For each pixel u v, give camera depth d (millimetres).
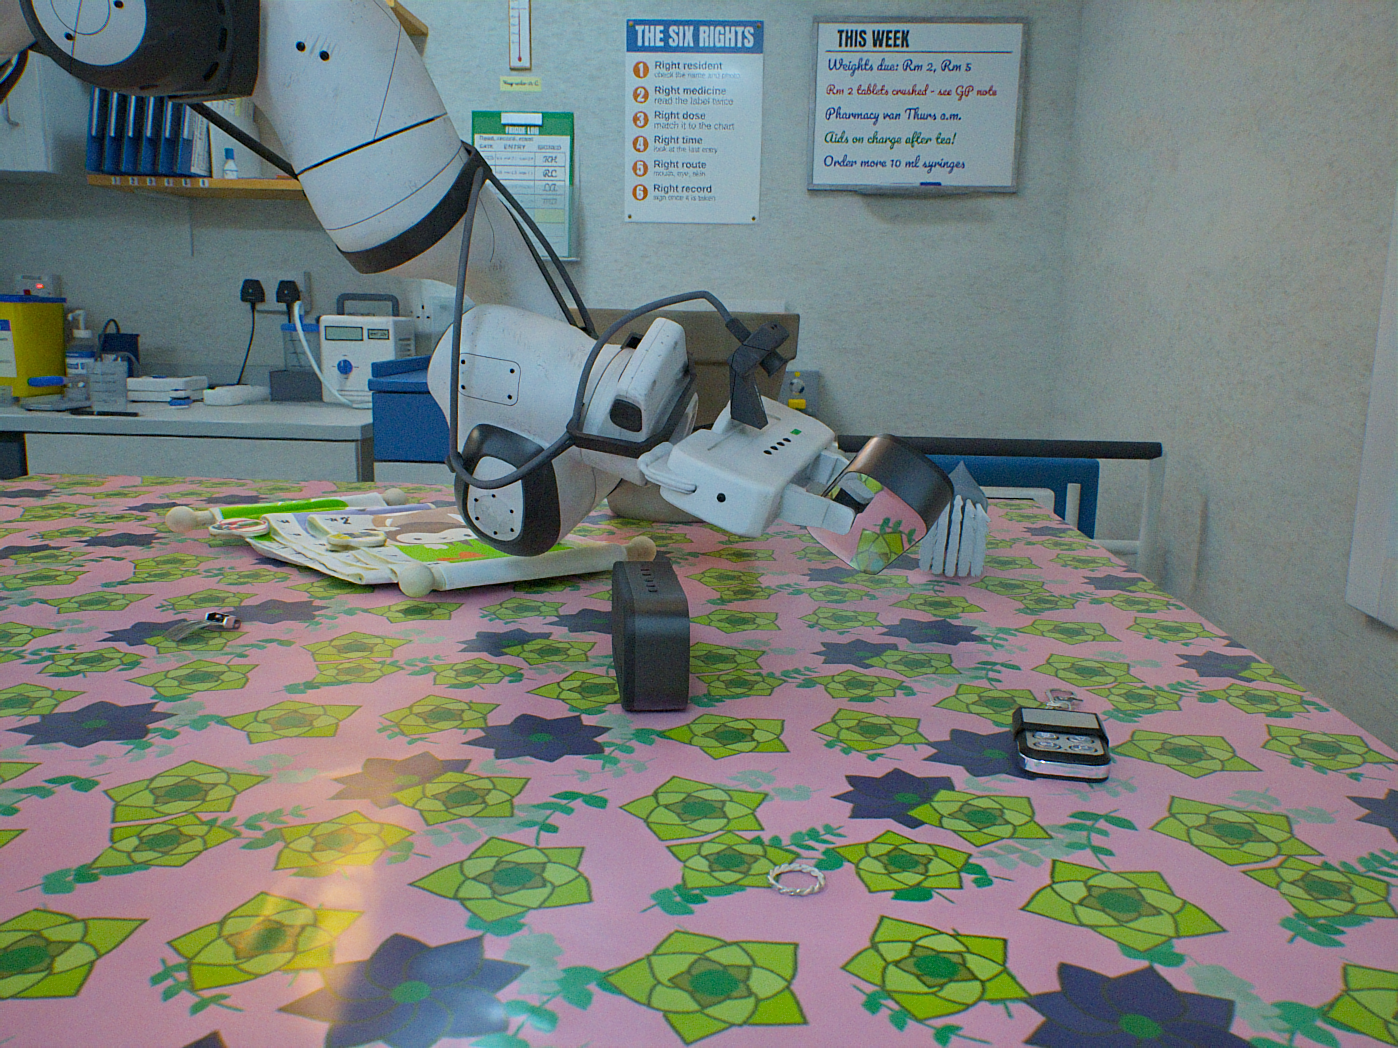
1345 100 1395
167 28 712
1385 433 1242
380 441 2178
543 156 2655
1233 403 1684
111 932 423
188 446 2242
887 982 399
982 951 420
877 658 766
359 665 730
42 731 613
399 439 2175
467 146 833
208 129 2472
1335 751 622
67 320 2787
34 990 388
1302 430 1471
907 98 2604
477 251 849
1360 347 1339
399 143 776
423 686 693
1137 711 676
